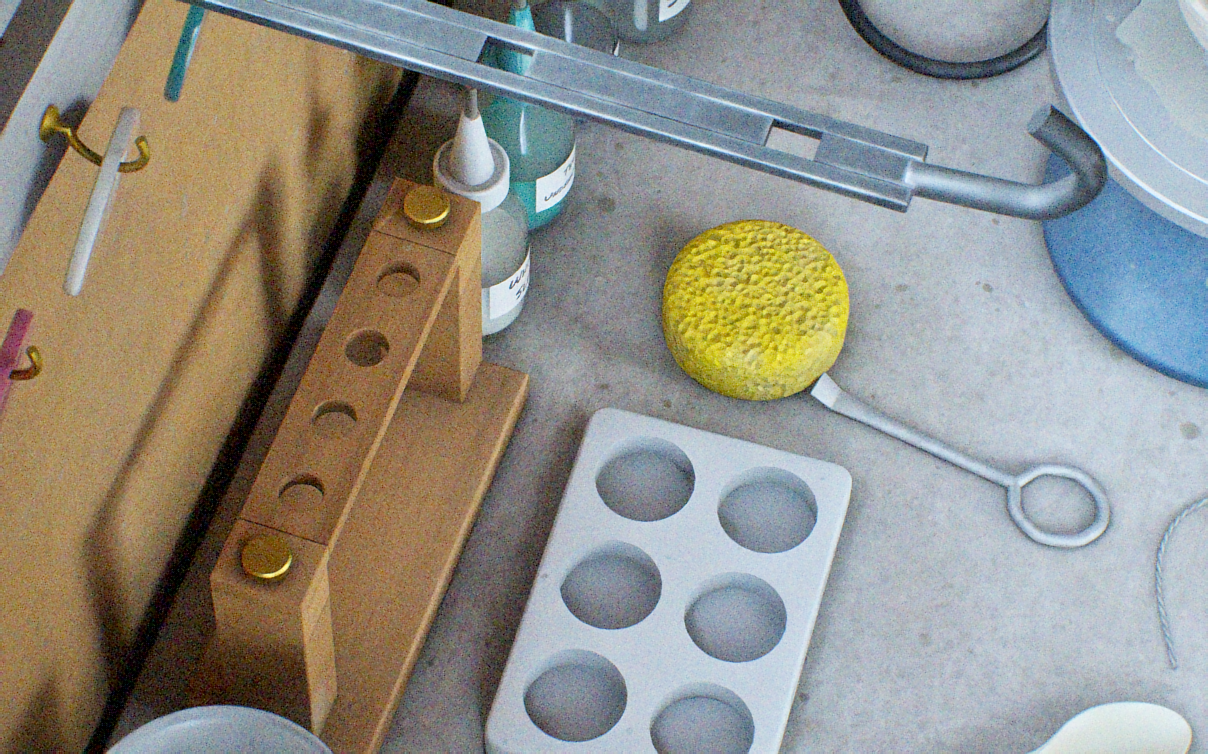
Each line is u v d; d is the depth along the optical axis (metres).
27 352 0.875
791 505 1.265
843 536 1.263
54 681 1.151
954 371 1.304
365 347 1.286
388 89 1.359
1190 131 1.224
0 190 0.901
